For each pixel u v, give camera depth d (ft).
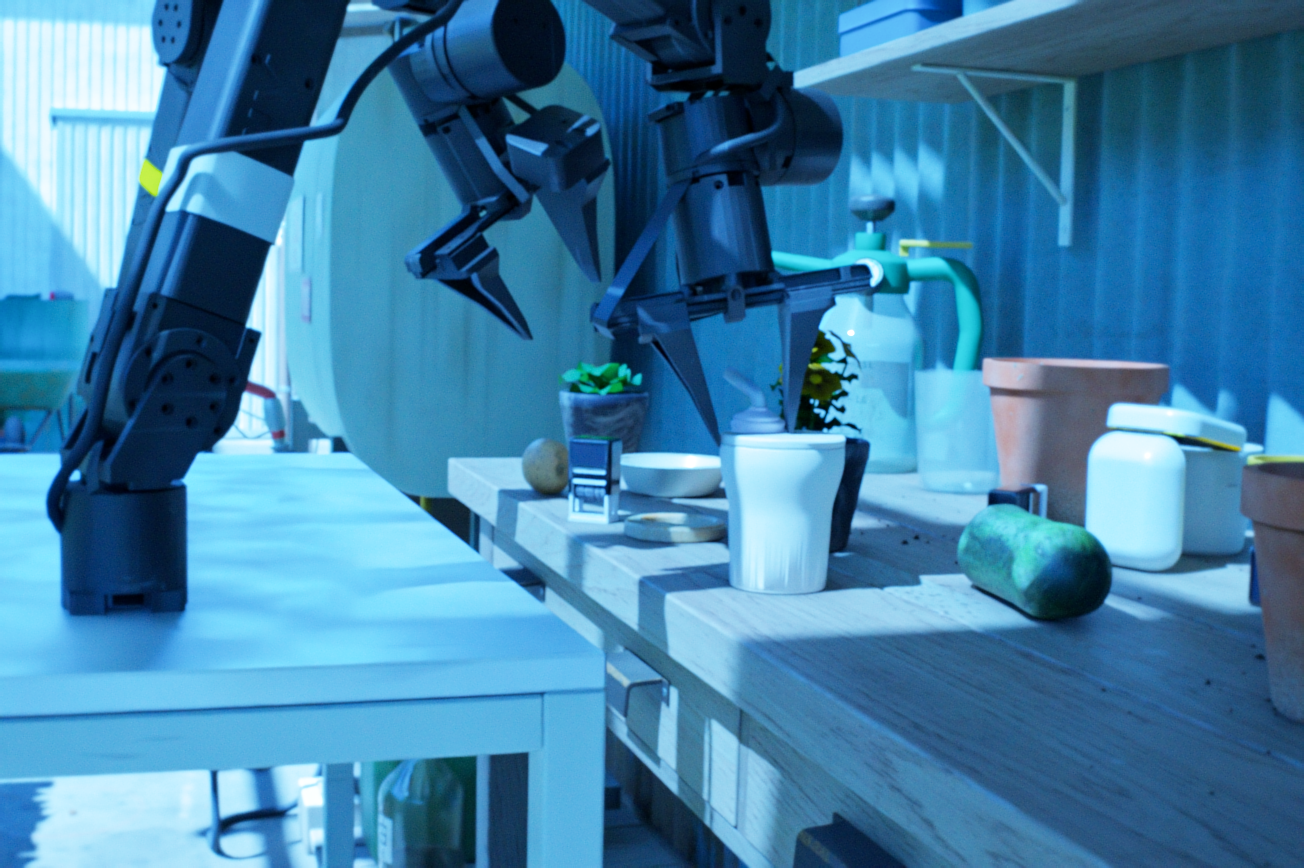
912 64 4.674
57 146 30.974
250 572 2.744
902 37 4.826
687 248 3.019
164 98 3.788
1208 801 1.771
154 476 2.329
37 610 2.360
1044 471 4.003
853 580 3.175
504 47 2.959
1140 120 4.637
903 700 2.217
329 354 8.506
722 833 2.992
